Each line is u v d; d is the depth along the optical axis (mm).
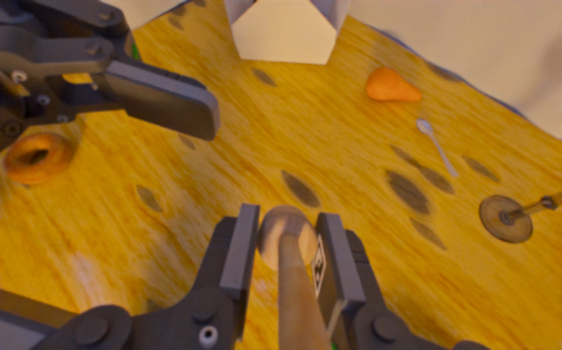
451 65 589
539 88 502
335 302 61
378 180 470
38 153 484
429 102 555
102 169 472
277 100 551
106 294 381
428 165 486
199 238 419
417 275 399
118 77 86
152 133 508
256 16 495
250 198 451
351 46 631
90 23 95
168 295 381
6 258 401
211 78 576
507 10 466
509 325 371
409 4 575
